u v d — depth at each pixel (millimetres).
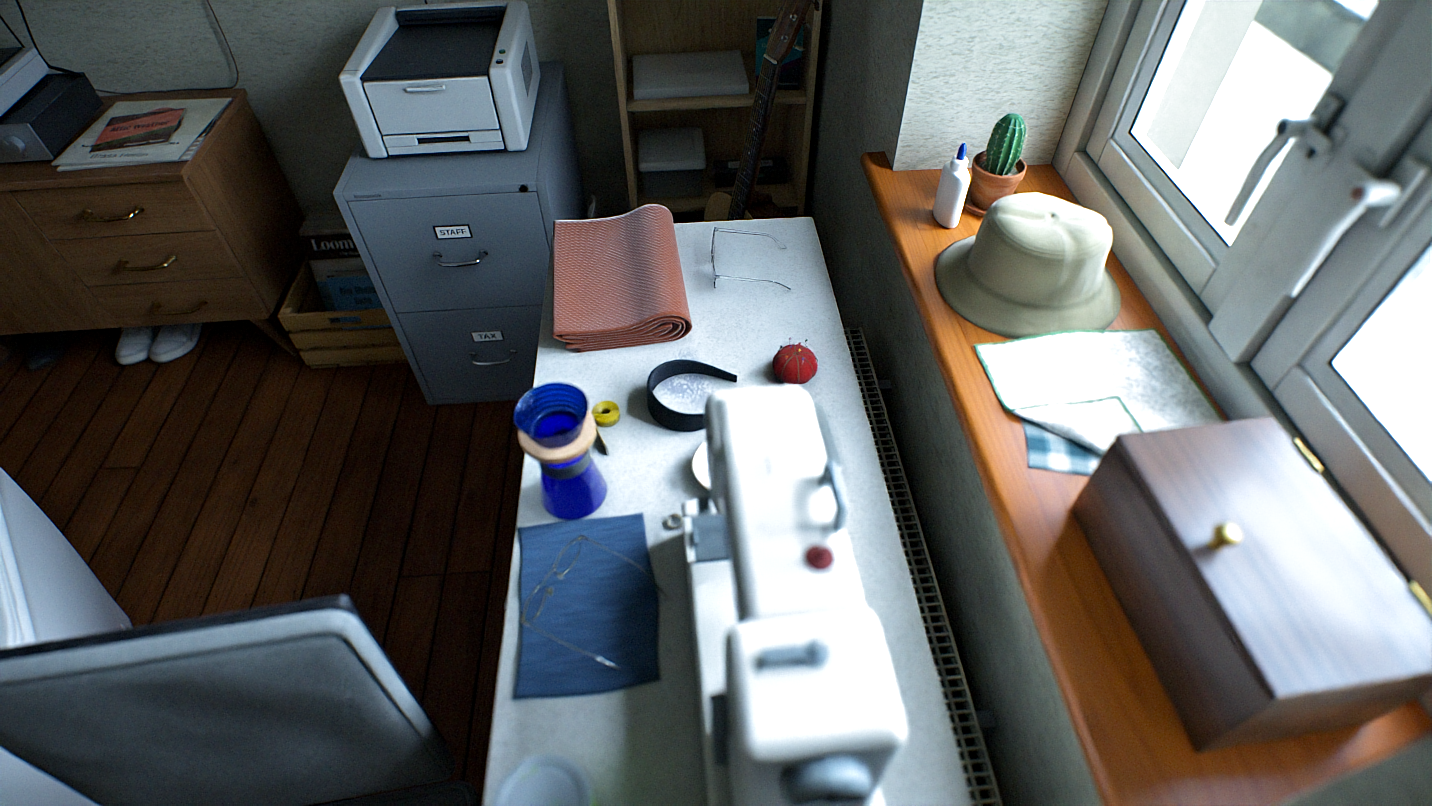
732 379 1178
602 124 2226
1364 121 740
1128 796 668
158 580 1790
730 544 676
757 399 770
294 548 1848
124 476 1998
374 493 1957
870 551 980
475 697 1607
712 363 1212
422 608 1739
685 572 962
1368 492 781
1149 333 1066
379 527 1887
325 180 2291
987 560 1034
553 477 960
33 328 2074
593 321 1225
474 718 1571
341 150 2222
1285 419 886
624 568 965
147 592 1769
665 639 902
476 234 1736
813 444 733
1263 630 625
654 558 976
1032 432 949
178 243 1907
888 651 889
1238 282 928
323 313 2104
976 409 977
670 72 1950
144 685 756
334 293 2283
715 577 877
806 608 617
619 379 1190
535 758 739
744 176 1710
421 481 1990
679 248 1417
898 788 789
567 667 878
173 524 1896
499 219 1711
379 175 1673
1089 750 701
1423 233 716
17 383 2235
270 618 792
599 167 2332
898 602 931
